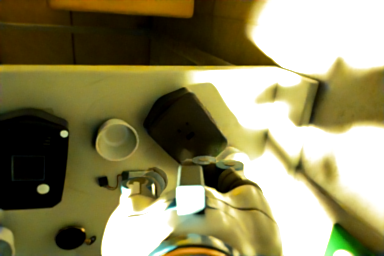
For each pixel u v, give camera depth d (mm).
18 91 336
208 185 242
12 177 340
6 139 325
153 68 394
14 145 327
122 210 180
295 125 432
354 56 354
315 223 435
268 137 495
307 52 424
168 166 453
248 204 175
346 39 364
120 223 171
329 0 381
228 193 187
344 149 377
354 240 366
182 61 902
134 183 235
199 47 776
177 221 153
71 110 366
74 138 382
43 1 1062
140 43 1243
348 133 370
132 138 394
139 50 1253
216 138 424
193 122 400
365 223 359
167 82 397
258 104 468
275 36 486
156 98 401
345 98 370
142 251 151
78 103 366
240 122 469
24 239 414
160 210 165
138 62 1272
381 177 334
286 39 462
